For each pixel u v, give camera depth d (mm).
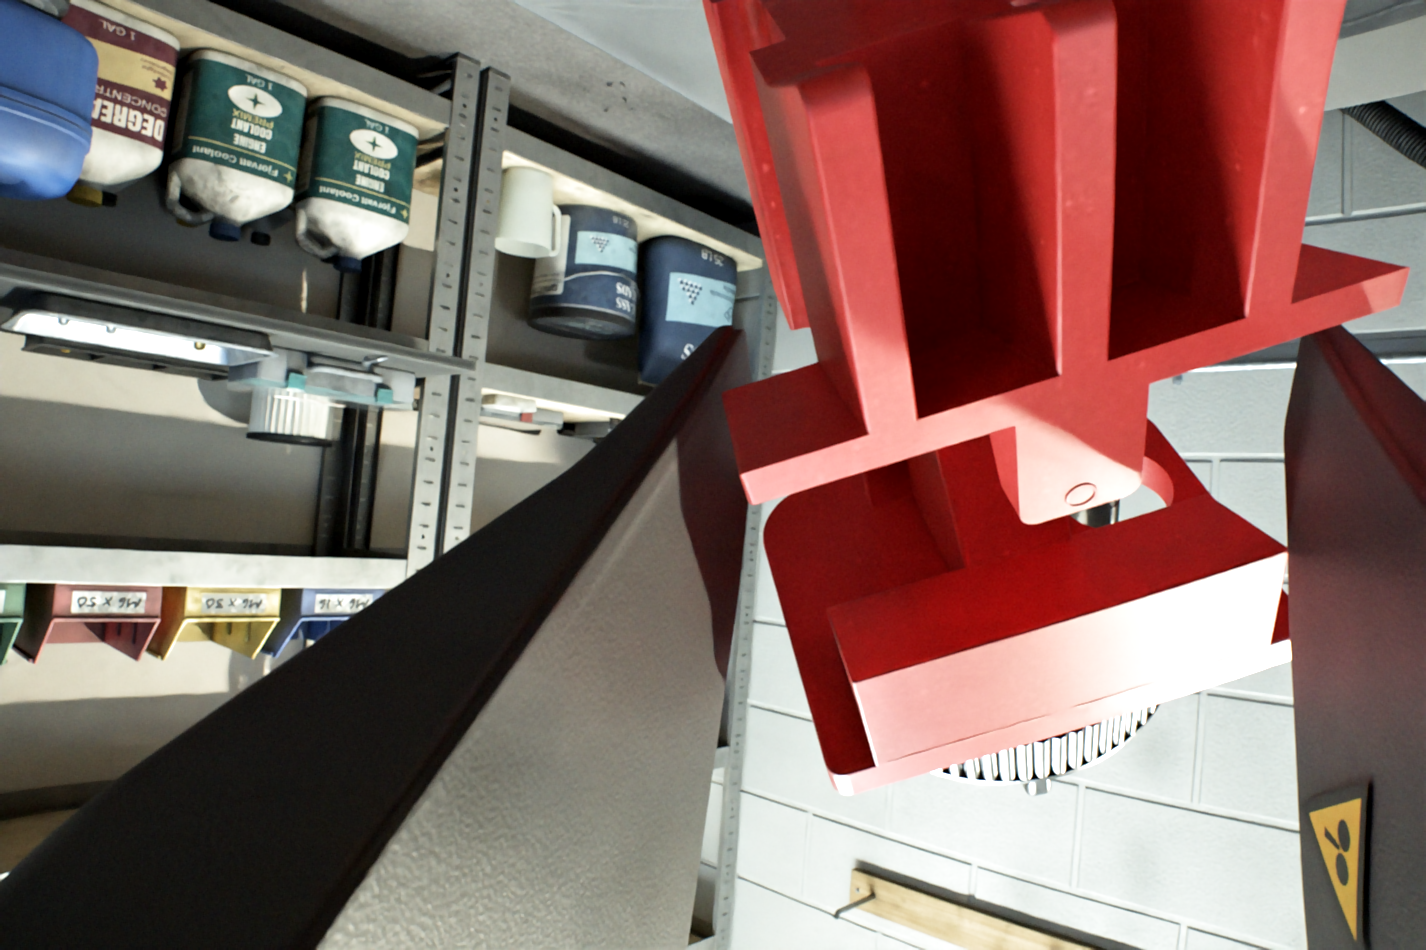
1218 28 55
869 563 113
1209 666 94
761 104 67
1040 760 106
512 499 2167
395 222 1592
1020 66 54
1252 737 1538
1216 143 60
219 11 1328
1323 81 52
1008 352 71
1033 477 70
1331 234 1527
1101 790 1700
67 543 1494
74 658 1510
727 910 2203
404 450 1964
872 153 51
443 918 51
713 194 2246
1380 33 225
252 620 1402
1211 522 92
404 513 1966
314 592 1480
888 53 62
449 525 1633
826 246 56
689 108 1794
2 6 973
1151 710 110
